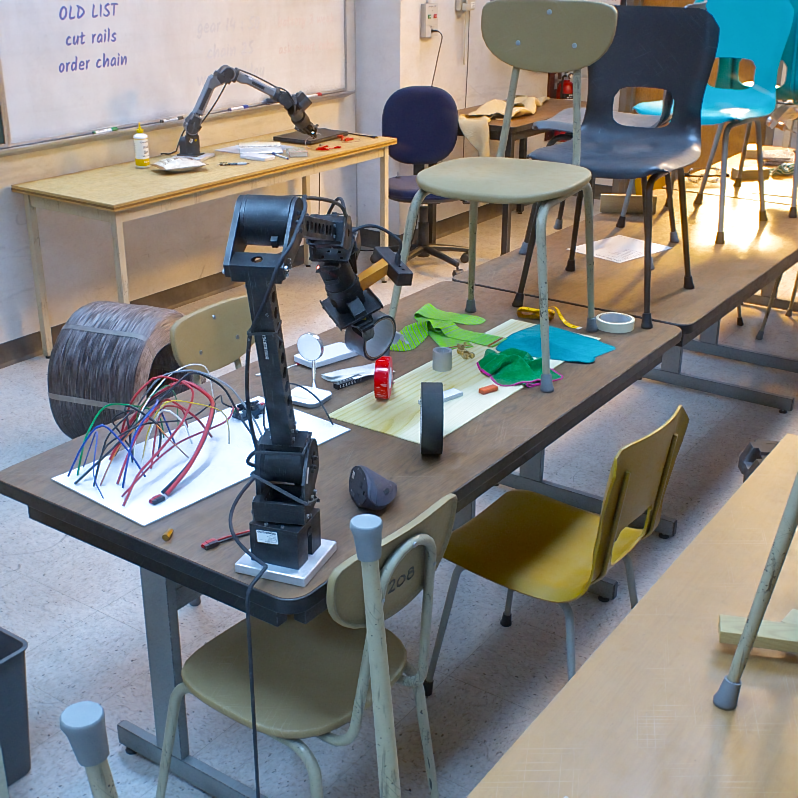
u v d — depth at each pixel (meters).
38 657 2.757
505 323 2.860
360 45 6.014
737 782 1.313
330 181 6.124
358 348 2.070
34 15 4.334
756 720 1.418
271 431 1.675
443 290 3.131
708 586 1.710
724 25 3.826
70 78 4.539
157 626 2.219
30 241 4.503
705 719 1.419
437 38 6.138
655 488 2.362
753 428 4.069
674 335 2.790
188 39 5.017
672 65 2.998
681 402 4.293
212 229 5.443
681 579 1.728
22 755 2.343
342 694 1.963
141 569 2.189
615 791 1.298
